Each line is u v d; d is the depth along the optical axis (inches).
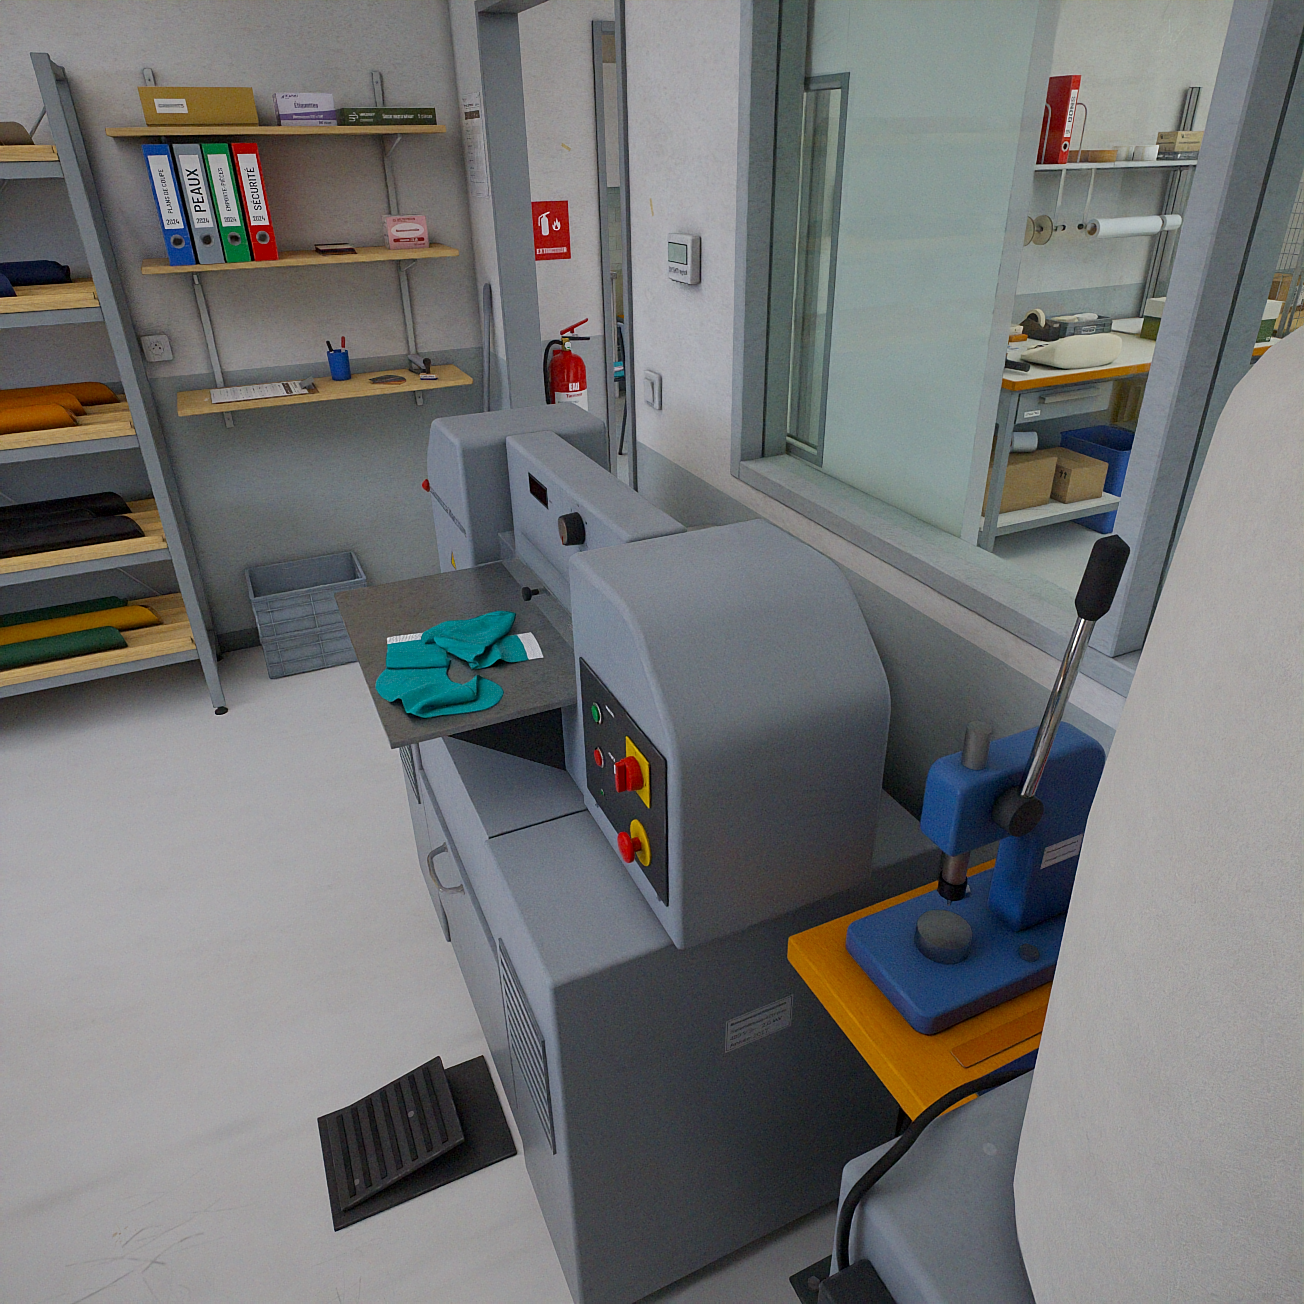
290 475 135.58
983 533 156.58
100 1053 78.98
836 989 43.48
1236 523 17.09
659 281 81.33
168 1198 67.89
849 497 66.48
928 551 57.46
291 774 114.10
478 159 121.22
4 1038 80.49
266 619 130.71
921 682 59.49
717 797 42.23
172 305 120.57
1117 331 177.93
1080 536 178.56
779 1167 59.86
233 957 88.20
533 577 68.50
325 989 84.65
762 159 65.00
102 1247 64.91
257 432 131.27
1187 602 18.83
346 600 65.49
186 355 123.61
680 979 47.76
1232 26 34.07
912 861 51.95
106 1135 72.35
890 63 57.02
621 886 49.78
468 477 68.16
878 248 61.56
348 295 128.80
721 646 42.42
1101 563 34.06
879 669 44.48
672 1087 51.38
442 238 130.80
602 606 44.66
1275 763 16.07
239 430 130.18
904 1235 29.84
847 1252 31.71
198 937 90.53
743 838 44.12
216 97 105.02
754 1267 63.07
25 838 104.15
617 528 51.08
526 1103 59.73
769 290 69.44
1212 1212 18.94
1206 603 17.94
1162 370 39.48
